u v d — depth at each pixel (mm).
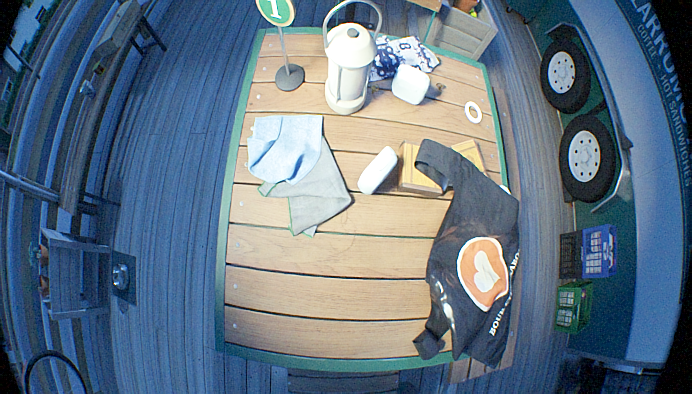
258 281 401
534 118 1392
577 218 1209
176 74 1302
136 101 1257
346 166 447
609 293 680
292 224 412
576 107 1077
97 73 771
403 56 491
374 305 403
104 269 1017
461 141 471
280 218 424
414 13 1308
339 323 395
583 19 745
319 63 488
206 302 1059
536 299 1129
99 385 789
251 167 426
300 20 1406
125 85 1286
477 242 423
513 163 787
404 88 435
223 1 1451
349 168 446
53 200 579
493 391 1009
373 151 455
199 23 1401
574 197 1137
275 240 416
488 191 380
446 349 390
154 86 1284
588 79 855
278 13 305
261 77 476
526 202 1248
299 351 382
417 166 415
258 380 1000
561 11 1019
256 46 492
